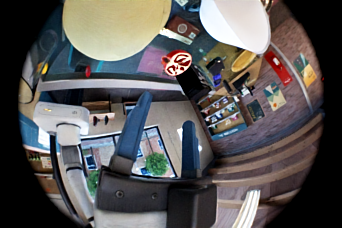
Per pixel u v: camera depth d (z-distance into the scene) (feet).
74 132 0.838
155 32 0.331
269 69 4.511
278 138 3.968
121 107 6.480
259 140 5.609
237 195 2.647
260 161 3.667
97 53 0.271
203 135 10.493
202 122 11.113
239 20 0.245
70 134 0.760
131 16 0.195
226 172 5.810
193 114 11.427
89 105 4.132
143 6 0.177
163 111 8.829
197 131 10.134
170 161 6.587
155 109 8.389
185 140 0.387
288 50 2.230
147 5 0.179
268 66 4.528
